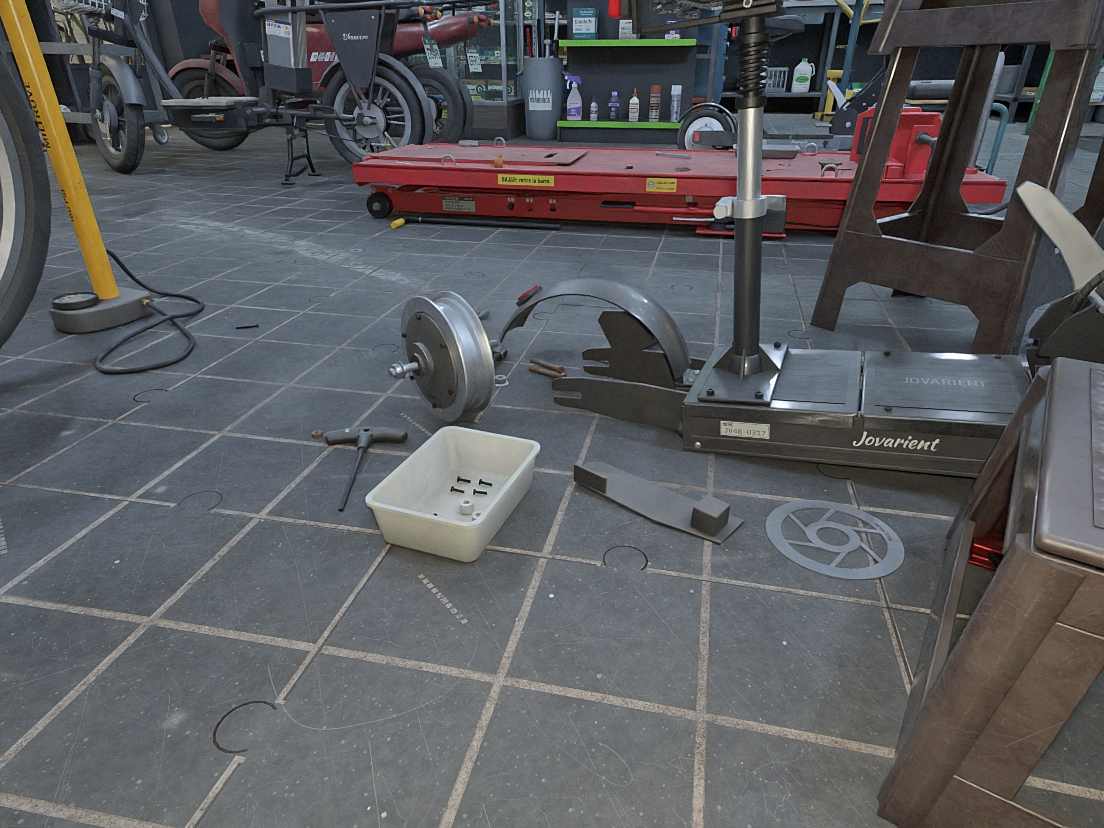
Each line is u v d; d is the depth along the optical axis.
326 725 0.546
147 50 2.837
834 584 0.692
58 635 0.634
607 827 0.475
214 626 0.641
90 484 0.854
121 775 0.512
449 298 0.962
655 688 0.577
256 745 0.532
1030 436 0.558
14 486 0.852
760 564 0.719
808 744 0.532
